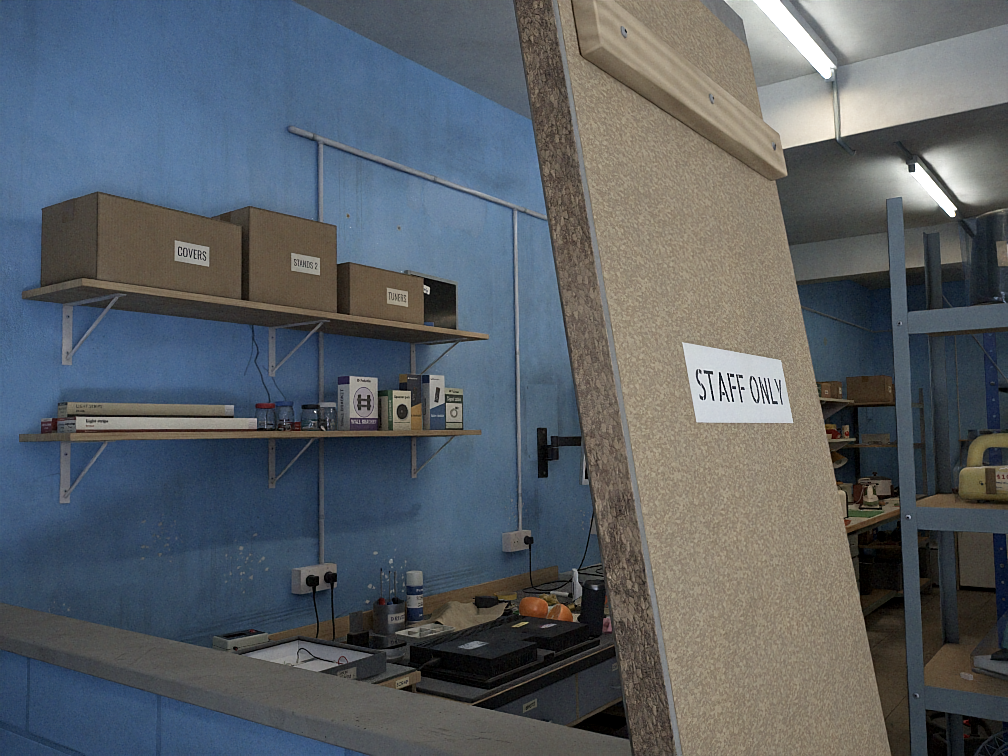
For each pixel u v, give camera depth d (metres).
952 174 4.832
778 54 3.256
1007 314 1.603
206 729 1.209
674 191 0.632
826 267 6.454
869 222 5.923
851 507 6.475
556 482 3.916
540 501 3.805
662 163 0.625
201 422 2.201
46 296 2.039
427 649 2.352
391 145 3.145
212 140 2.528
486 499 3.494
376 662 2.103
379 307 2.674
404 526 3.101
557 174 0.531
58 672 1.453
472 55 3.224
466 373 3.430
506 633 2.513
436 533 3.238
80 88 2.215
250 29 2.659
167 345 2.377
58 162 2.160
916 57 3.206
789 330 0.785
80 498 2.162
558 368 3.977
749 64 0.860
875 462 8.601
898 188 5.097
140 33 2.358
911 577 1.680
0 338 2.029
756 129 0.772
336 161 2.921
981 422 8.147
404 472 3.114
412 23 2.967
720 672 0.530
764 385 0.700
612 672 2.740
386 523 3.028
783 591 0.641
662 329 0.566
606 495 0.502
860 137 3.363
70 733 1.422
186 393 2.418
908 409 1.696
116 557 2.230
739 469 0.621
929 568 7.592
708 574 0.545
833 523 0.771
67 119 2.183
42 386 2.101
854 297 8.266
